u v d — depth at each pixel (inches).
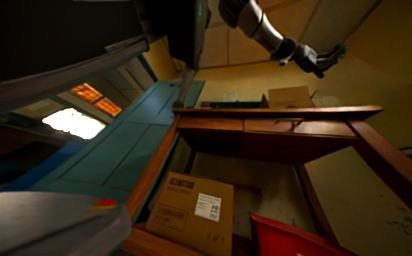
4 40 9.11
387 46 49.07
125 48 16.20
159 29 22.01
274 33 17.55
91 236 5.30
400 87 42.09
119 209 9.18
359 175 27.81
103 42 13.65
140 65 100.91
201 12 22.87
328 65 18.80
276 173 30.41
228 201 16.02
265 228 13.25
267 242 12.65
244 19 15.29
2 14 8.97
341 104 41.64
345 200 25.37
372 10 56.66
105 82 125.88
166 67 83.41
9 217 6.83
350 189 26.39
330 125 17.37
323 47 67.70
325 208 24.88
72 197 11.05
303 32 63.38
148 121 48.27
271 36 17.60
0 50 9.07
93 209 8.48
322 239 18.11
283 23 61.95
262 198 27.39
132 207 14.91
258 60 77.63
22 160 88.80
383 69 48.38
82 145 48.85
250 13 14.82
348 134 16.08
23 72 9.82
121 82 124.99
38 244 4.78
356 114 17.23
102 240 5.23
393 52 47.23
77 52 11.90
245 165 33.24
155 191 33.15
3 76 9.31
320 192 26.58
